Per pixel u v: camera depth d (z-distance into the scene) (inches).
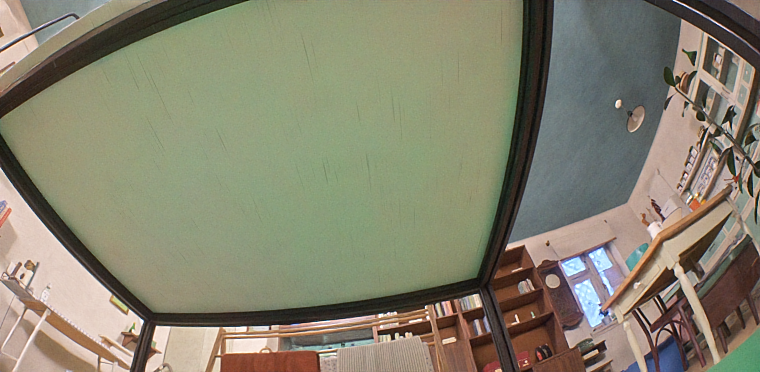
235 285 36.24
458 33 18.09
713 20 3.09
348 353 46.20
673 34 59.10
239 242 30.95
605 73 76.35
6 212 53.86
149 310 42.07
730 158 21.89
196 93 20.92
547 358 74.69
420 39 18.53
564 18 67.48
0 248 53.19
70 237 30.81
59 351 61.82
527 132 20.78
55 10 65.67
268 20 17.92
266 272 34.28
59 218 29.34
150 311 42.23
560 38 71.66
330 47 19.06
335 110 21.90
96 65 19.02
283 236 30.28
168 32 18.05
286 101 21.46
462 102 21.27
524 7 16.18
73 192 26.97
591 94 82.17
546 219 122.76
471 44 18.49
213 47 18.90
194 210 28.15
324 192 26.70
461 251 32.49
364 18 17.83
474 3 16.71
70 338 63.83
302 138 23.35
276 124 22.60
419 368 41.07
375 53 19.25
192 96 21.05
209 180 25.87
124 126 22.39
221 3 15.68
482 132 22.83
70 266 76.77
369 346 46.14
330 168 25.10
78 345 69.58
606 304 45.39
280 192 26.69
